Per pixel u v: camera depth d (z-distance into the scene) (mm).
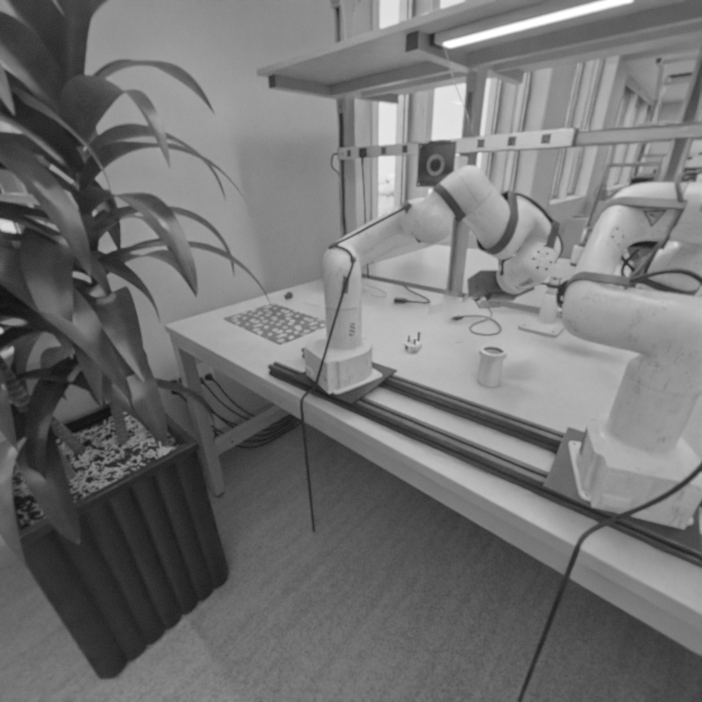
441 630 1136
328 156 1944
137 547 979
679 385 438
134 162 1307
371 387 805
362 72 1280
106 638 987
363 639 1120
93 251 872
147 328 1499
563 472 567
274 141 1688
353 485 1672
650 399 461
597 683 1010
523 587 1246
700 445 665
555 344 1058
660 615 457
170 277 1511
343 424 761
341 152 1553
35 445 753
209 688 1023
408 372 934
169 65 898
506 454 657
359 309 773
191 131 1416
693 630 436
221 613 1198
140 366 622
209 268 1625
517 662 1058
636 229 531
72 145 751
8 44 598
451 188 670
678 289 618
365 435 724
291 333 1178
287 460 1830
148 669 1066
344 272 715
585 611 1174
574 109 5141
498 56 1045
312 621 1169
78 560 873
